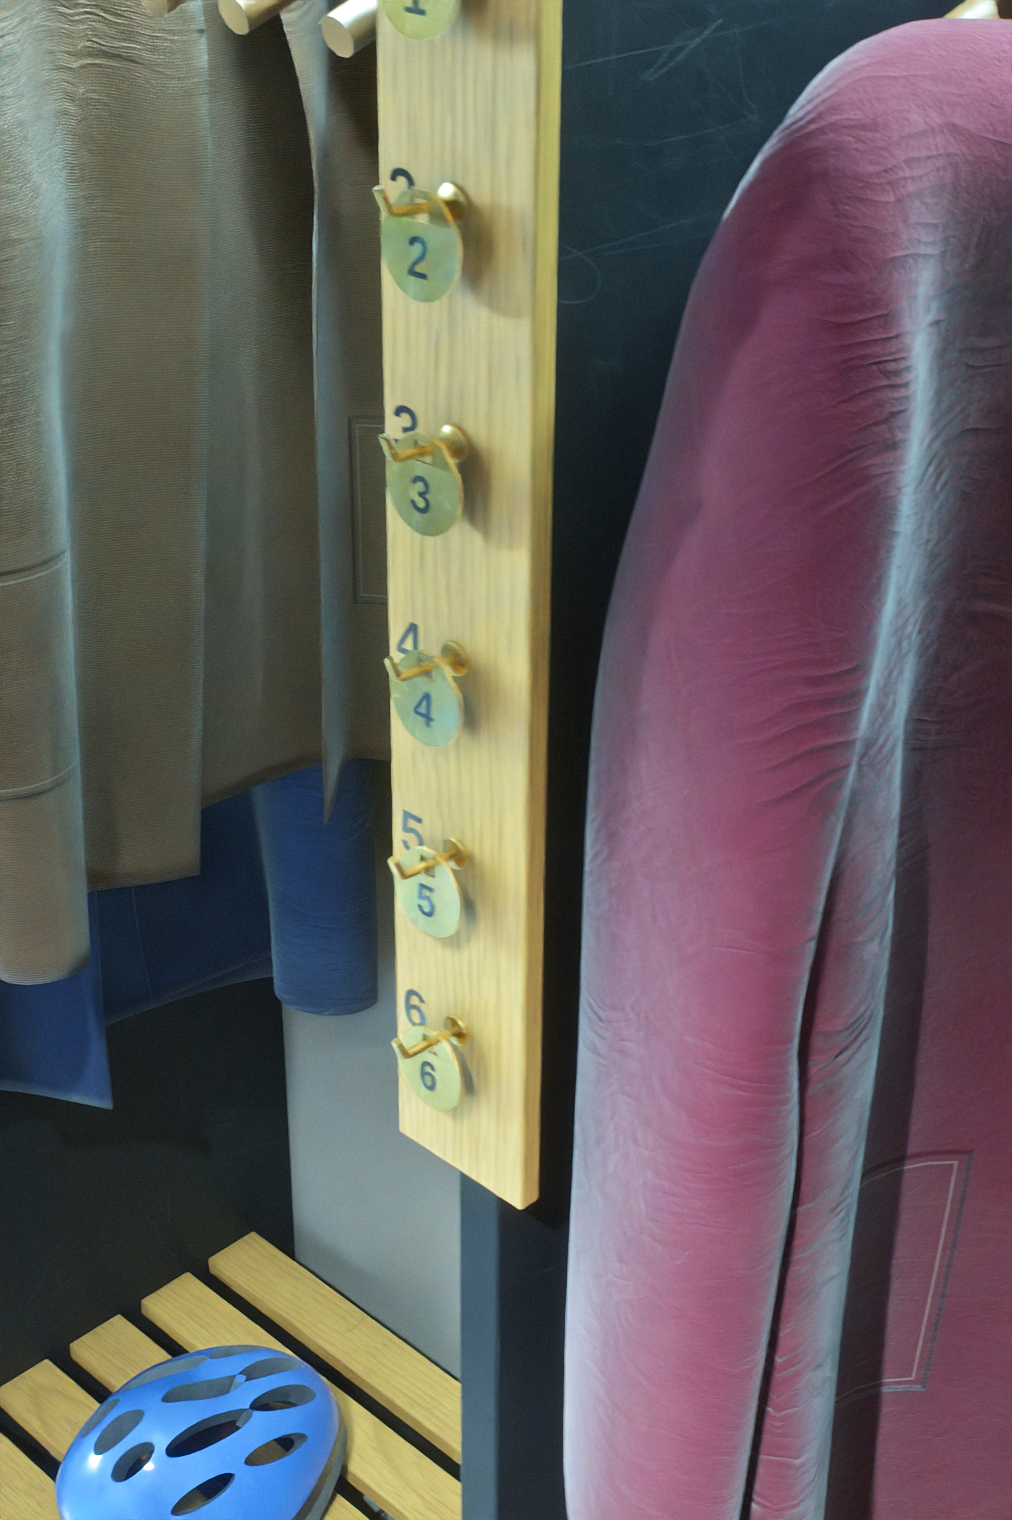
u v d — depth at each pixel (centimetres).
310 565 152.3
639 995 82.0
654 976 80.5
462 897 83.6
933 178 70.0
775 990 75.7
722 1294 82.0
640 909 80.9
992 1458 107.6
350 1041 208.1
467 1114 91.1
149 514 133.3
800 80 82.1
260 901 185.3
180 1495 180.4
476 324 74.2
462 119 71.3
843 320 69.3
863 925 79.0
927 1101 96.4
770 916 74.9
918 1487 109.5
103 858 143.0
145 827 143.1
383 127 74.1
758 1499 90.0
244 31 90.3
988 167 71.1
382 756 159.4
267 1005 213.1
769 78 80.7
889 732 78.0
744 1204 79.9
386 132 74.1
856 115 68.6
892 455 71.0
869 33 84.1
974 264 73.0
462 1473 104.0
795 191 69.2
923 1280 102.2
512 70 69.0
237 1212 220.9
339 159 135.4
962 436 78.2
